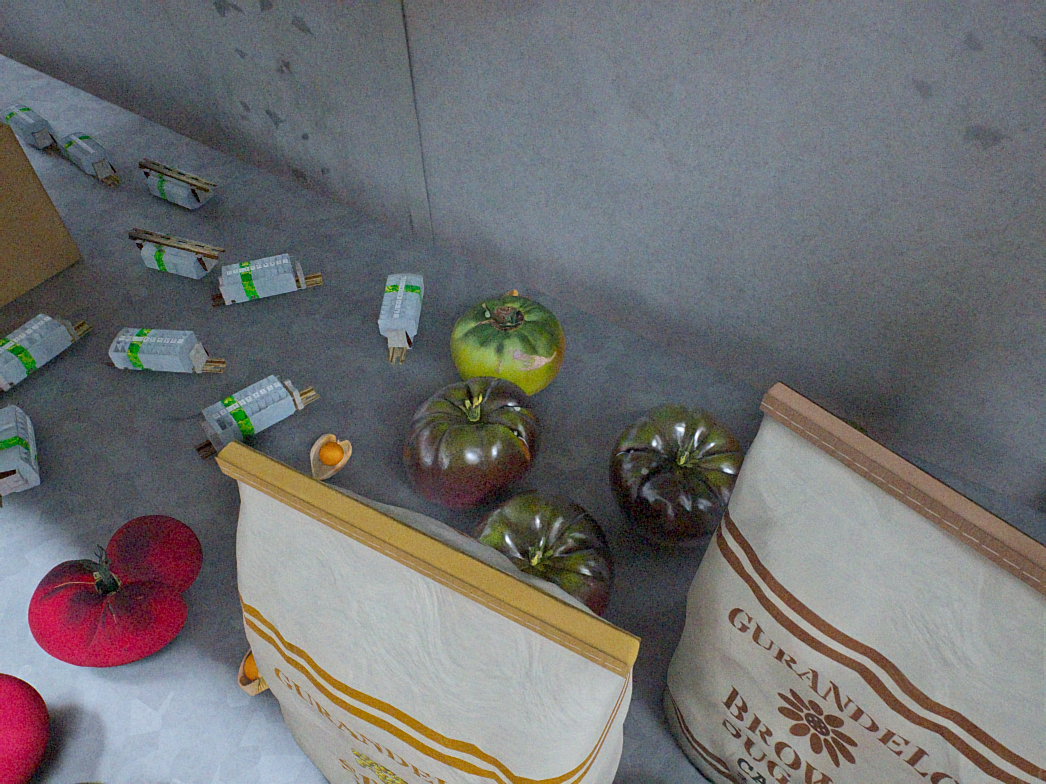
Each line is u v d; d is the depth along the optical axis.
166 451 0.627
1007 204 0.493
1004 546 0.265
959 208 0.512
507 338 0.614
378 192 0.871
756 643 0.338
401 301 0.697
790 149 0.555
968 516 0.272
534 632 0.260
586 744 0.268
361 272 0.776
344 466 0.614
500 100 0.683
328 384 0.674
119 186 0.887
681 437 0.537
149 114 1.061
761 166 0.576
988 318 0.548
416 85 0.731
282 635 0.307
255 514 0.306
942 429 0.630
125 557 0.500
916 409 0.632
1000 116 0.465
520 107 0.675
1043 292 0.515
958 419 0.615
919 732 0.295
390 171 0.835
